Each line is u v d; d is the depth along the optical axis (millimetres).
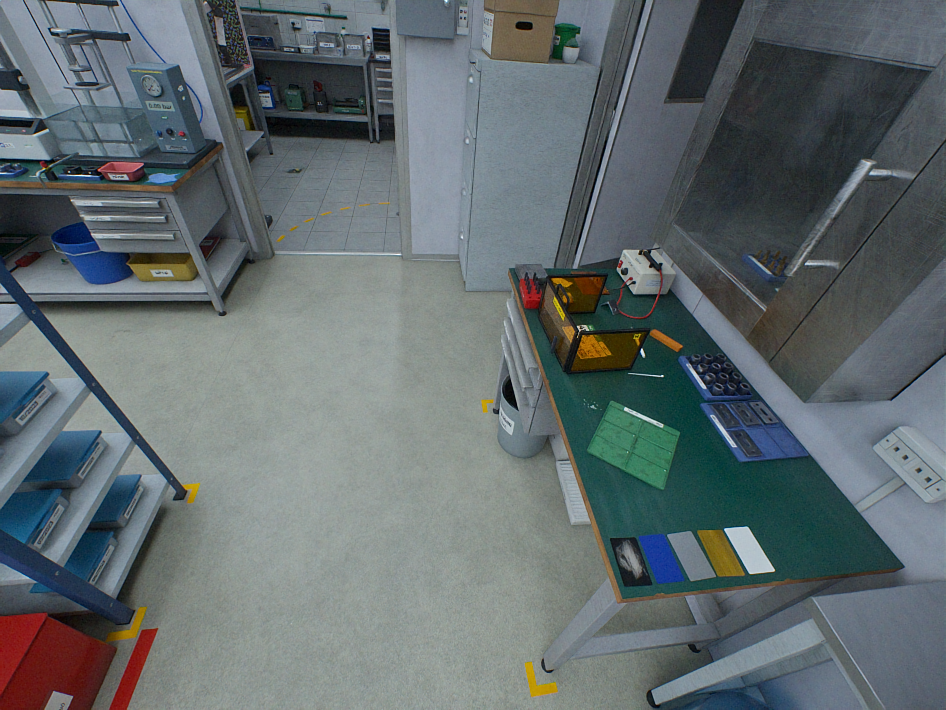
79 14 1962
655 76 2046
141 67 1871
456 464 1789
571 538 1583
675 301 1433
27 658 948
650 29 1875
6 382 1038
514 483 1742
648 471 898
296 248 3068
